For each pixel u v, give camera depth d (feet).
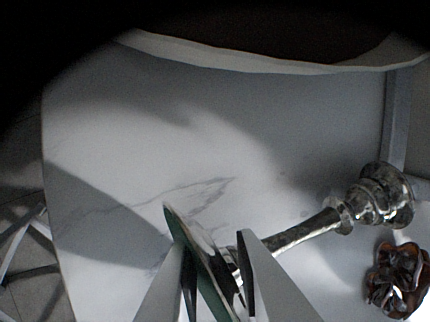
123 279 0.479
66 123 0.280
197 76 0.311
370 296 0.696
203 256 0.274
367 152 0.476
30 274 2.814
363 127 0.439
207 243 0.307
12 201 2.194
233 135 0.394
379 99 0.405
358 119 0.427
